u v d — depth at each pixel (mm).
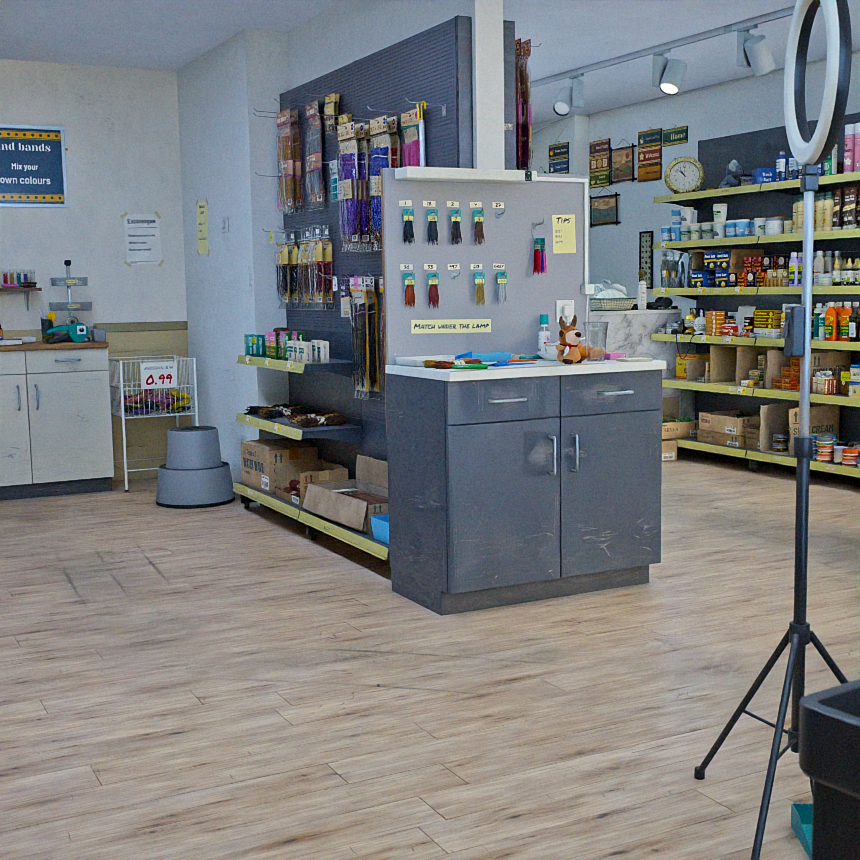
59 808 2611
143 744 2974
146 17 5713
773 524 5553
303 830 2485
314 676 3476
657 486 4385
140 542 5389
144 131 7055
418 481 4175
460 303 4448
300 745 2950
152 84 7049
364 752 2899
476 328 4490
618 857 2344
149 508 6240
